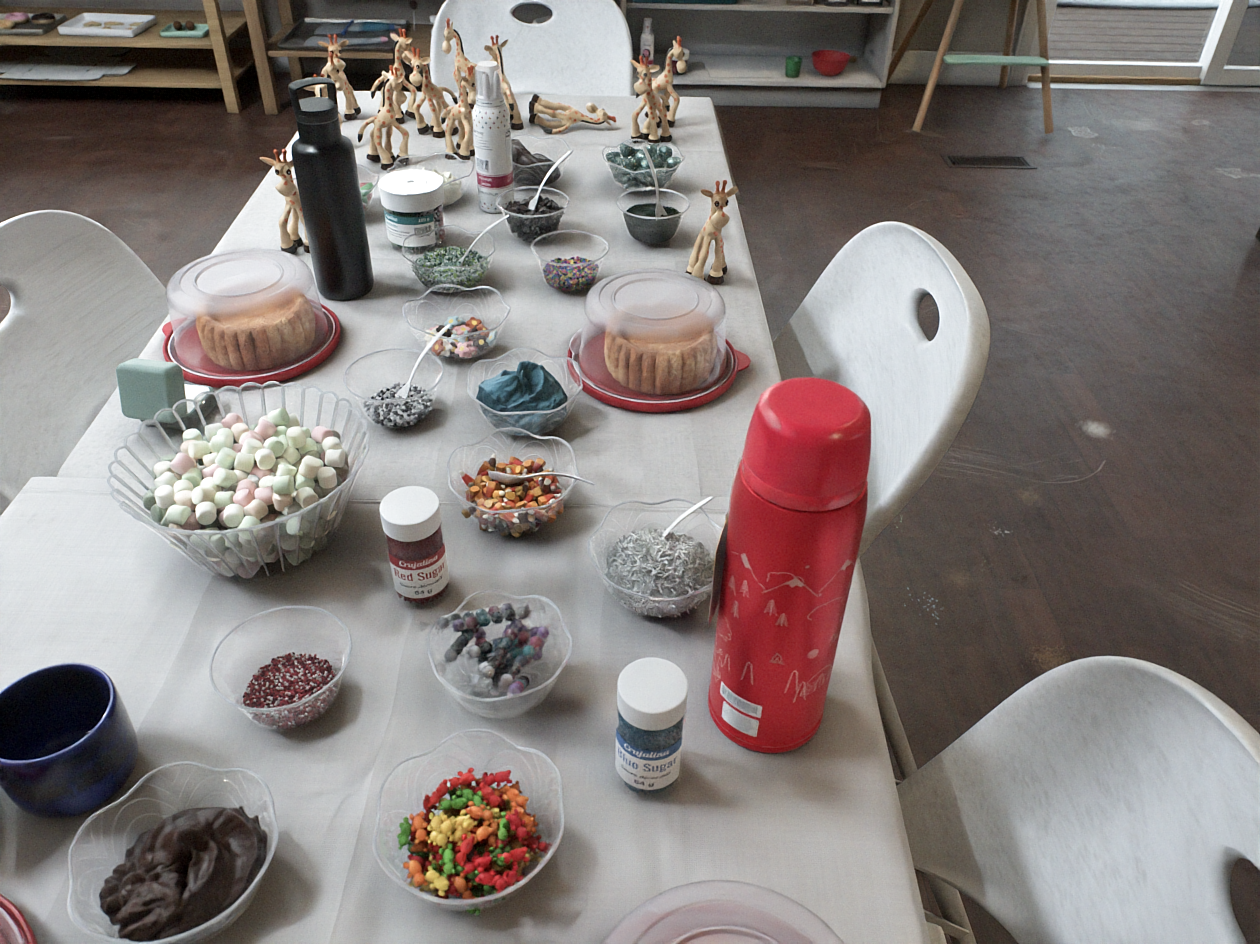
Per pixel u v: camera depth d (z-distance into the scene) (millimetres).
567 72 2328
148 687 787
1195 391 2531
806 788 729
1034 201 3471
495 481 946
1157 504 2169
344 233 1229
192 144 3699
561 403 1054
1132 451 2321
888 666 1787
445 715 772
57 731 732
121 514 944
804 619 661
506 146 1454
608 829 698
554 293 1315
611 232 1467
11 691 692
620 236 1457
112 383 1318
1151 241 3235
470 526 943
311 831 692
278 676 773
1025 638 1849
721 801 718
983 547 2045
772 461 599
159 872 630
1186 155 3865
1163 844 695
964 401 1044
